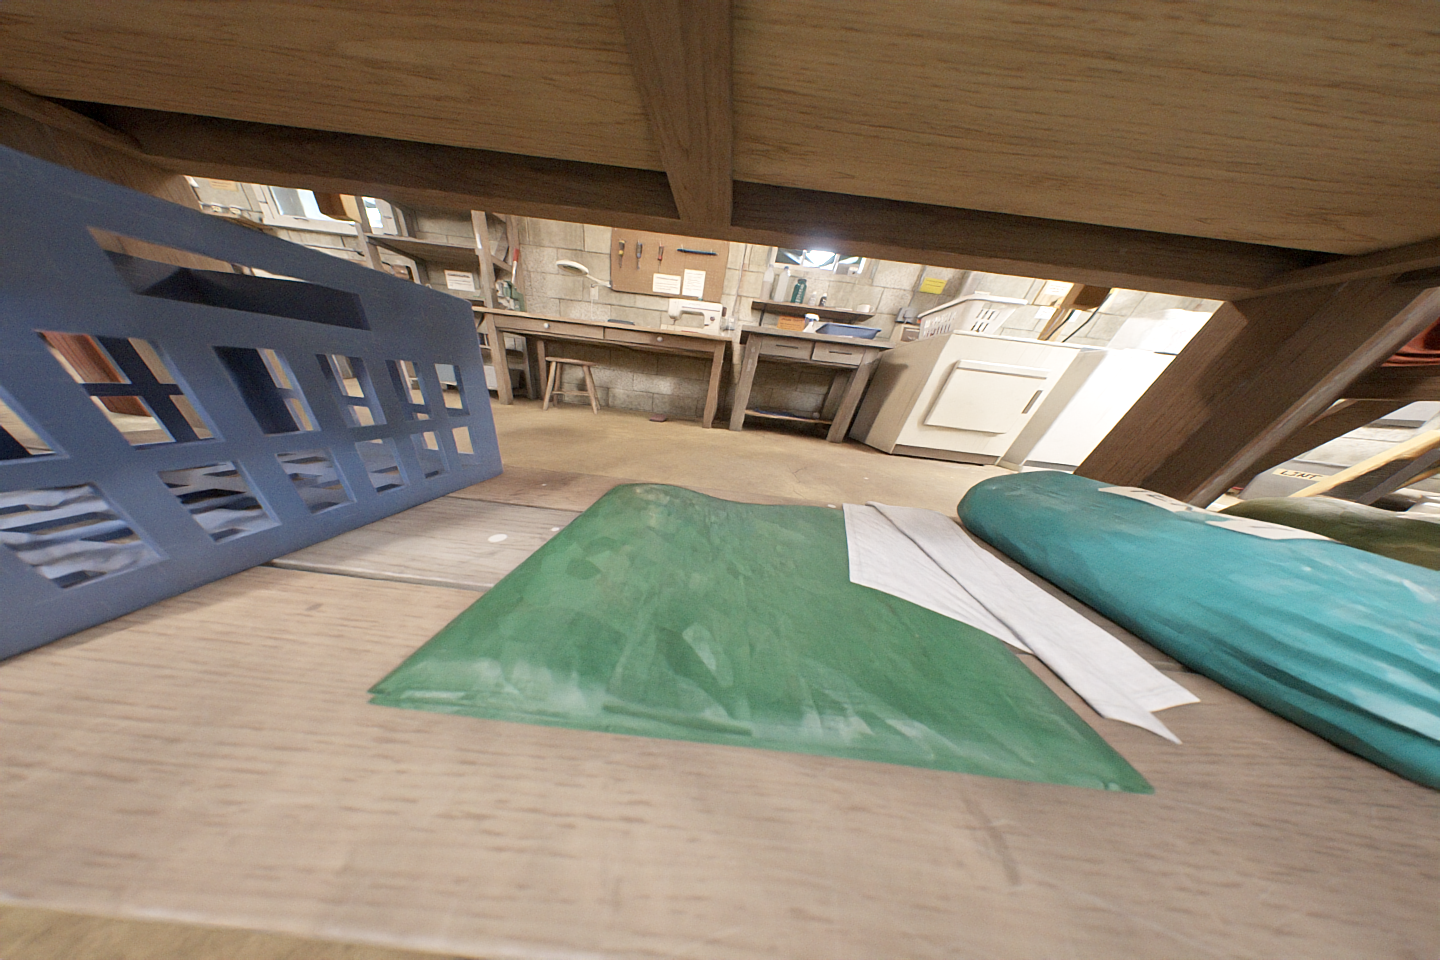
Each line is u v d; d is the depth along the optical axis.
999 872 0.103
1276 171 0.210
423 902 0.085
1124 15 0.141
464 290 2.191
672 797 0.112
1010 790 0.126
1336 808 0.134
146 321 0.145
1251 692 0.179
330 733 0.119
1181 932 0.095
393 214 1.975
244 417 0.180
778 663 0.167
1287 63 0.151
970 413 1.598
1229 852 0.115
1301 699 0.163
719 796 0.114
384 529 0.255
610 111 0.225
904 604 0.219
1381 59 0.146
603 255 2.043
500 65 0.200
